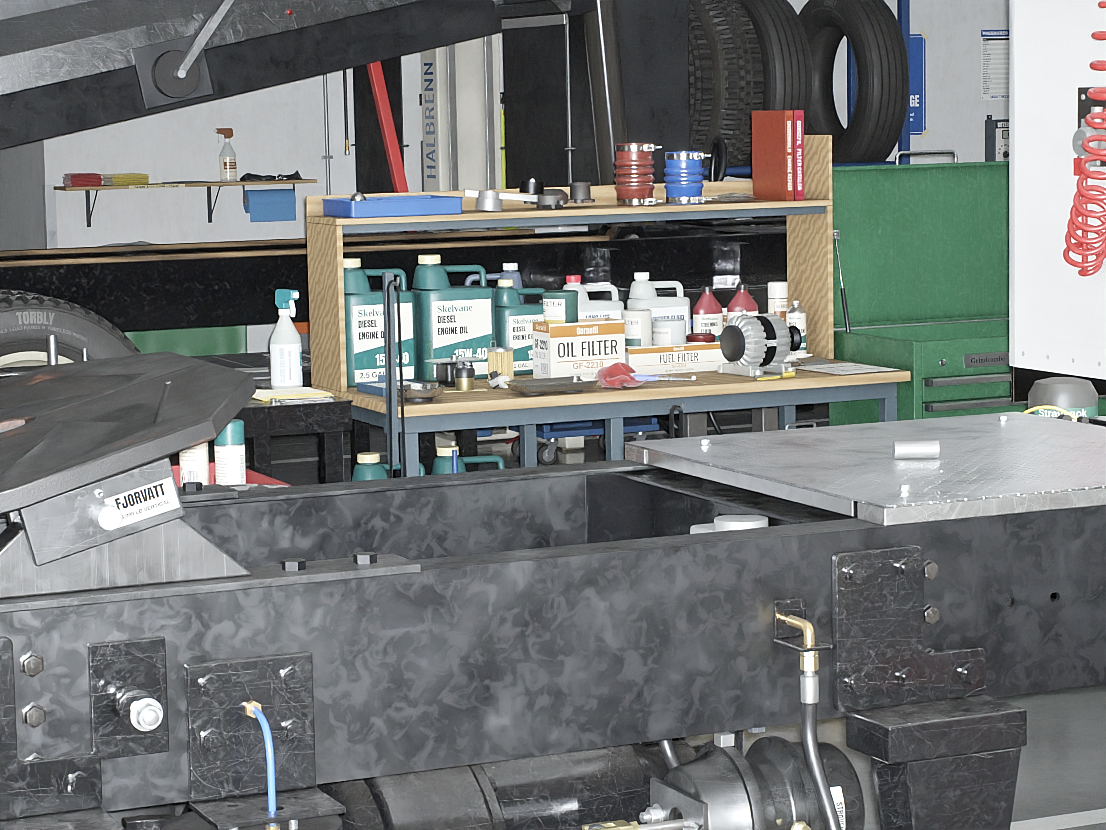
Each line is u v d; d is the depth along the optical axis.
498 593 3.656
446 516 4.545
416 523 4.524
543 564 3.680
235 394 3.620
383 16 10.871
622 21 11.963
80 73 9.627
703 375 8.117
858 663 3.883
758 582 3.820
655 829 3.908
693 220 12.063
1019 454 4.413
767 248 11.727
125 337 9.872
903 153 8.681
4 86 9.521
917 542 3.922
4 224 15.080
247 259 10.768
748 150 14.834
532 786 4.078
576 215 8.118
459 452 8.466
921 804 3.824
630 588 3.738
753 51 14.644
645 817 3.968
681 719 3.790
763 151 8.541
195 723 3.482
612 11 11.720
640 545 3.776
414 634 3.611
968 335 8.794
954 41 16.354
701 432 12.521
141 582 3.467
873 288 8.680
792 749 3.949
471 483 4.470
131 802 3.472
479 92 13.457
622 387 7.828
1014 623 4.005
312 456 13.273
